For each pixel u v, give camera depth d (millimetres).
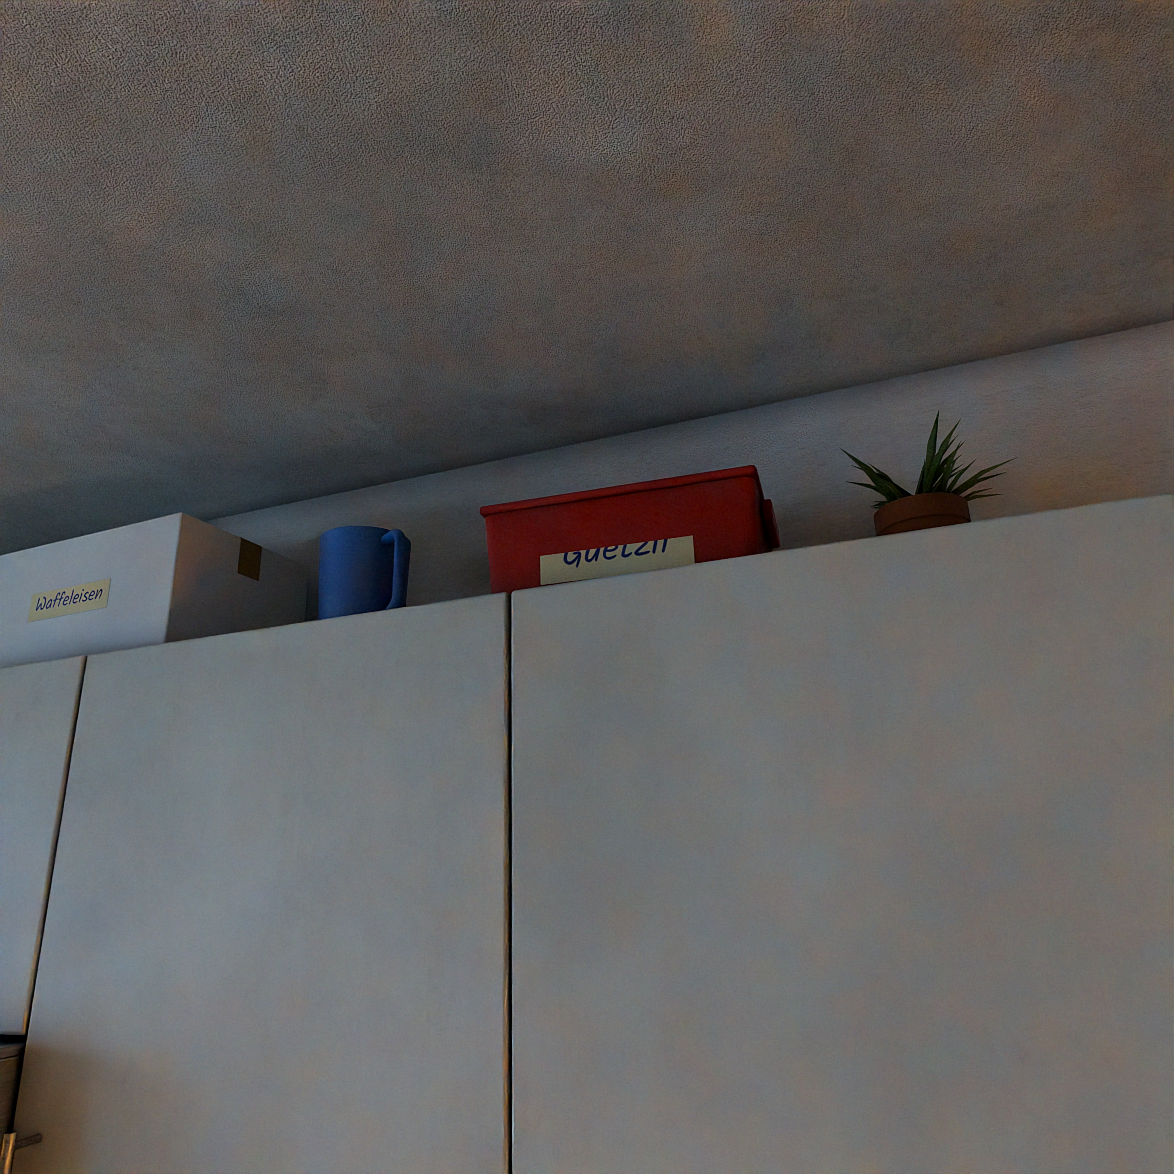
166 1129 858
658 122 758
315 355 1084
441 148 779
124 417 1216
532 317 1022
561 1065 738
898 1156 633
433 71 704
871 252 929
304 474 1406
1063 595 700
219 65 693
